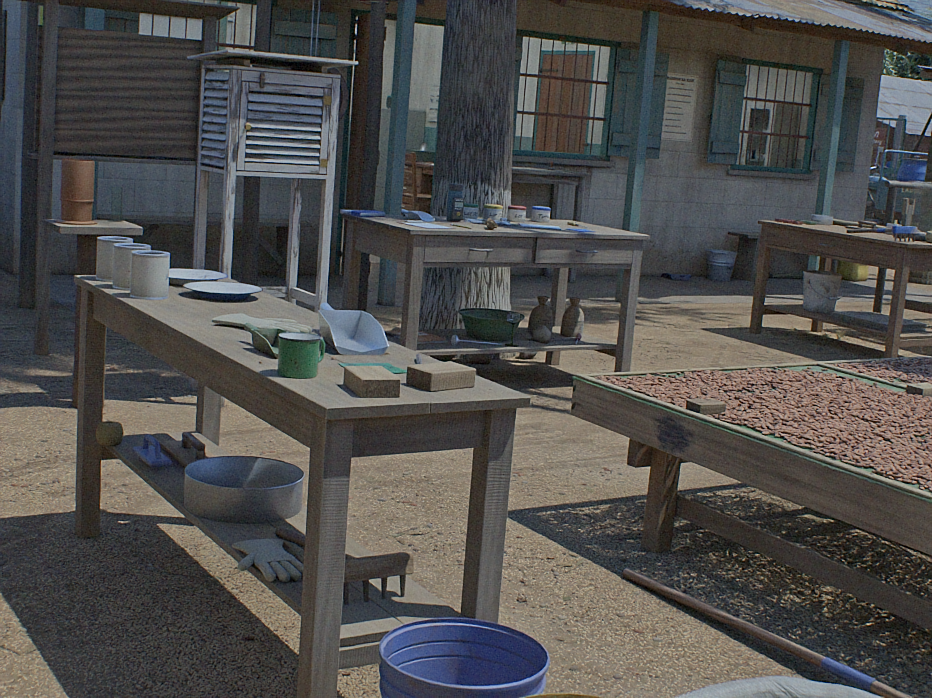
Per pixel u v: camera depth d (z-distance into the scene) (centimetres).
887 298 1176.5
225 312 334.1
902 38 1098.4
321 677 252.3
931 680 331.0
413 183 1343.1
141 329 338.4
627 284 664.2
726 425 379.0
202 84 567.7
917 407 424.3
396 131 869.2
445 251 600.9
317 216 1011.9
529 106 1355.5
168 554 379.3
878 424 395.5
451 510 444.1
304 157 564.3
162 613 335.8
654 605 370.0
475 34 699.5
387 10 1009.9
